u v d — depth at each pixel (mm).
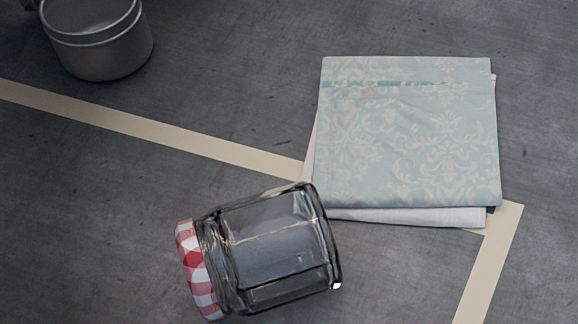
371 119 594
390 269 535
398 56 637
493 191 558
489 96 608
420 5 675
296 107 611
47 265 532
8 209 556
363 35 654
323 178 563
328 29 657
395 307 520
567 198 569
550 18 669
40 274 528
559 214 562
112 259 536
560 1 681
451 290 527
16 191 564
